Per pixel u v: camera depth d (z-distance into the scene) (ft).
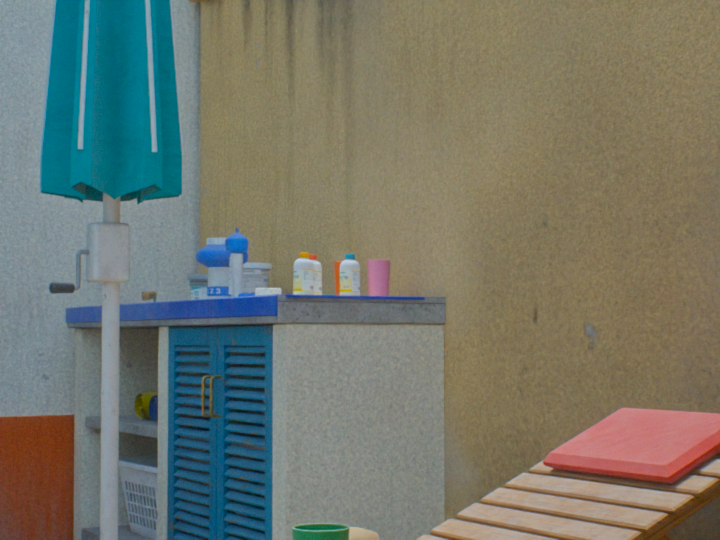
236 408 13.723
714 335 10.522
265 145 17.226
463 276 13.427
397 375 13.397
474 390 13.220
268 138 17.159
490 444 12.975
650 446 9.489
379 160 14.844
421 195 14.111
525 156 12.620
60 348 18.086
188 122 19.130
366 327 13.249
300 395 12.864
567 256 12.064
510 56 12.857
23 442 17.690
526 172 12.601
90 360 17.736
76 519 17.703
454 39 13.665
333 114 15.745
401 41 14.520
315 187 16.072
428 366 13.578
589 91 11.864
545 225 12.341
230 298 13.598
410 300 13.470
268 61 17.213
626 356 11.372
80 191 9.870
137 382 18.038
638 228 11.286
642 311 11.220
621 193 11.476
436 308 13.616
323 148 15.929
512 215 12.768
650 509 8.891
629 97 11.421
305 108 16.335
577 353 11.914
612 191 11.574
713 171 10.574
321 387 12.978
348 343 13.143
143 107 9.815
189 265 19.042
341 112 15.586
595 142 11.779
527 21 12.646
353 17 15.406
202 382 14.141
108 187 9.915
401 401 13.407
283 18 16.887
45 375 17.971
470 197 13.358
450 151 13.676
